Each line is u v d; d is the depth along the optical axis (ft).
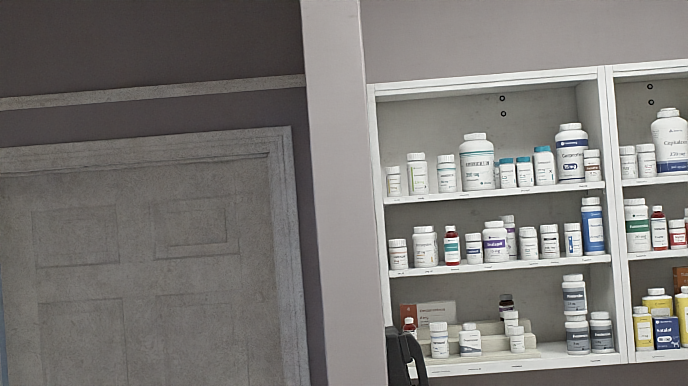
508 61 9.510
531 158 9.460
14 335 10.632
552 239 8.561
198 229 10.403
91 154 10.063
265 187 10.314
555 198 9.447
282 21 10.051
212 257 10.377
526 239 8.556
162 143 10.035
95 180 10.537
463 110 9.488
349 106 7.140
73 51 10.120
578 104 9.369
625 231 8.588
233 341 10.349
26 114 10.127
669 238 8.579
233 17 10.069
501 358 8.566
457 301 9.465
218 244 10.392
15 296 10.634
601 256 8.498
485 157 8.604
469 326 8.617
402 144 9.504
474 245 8.569
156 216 10.495
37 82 10.128
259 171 10.323
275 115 10.040
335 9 7.154
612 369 9.435
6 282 10.647
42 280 10.599
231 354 10.350
